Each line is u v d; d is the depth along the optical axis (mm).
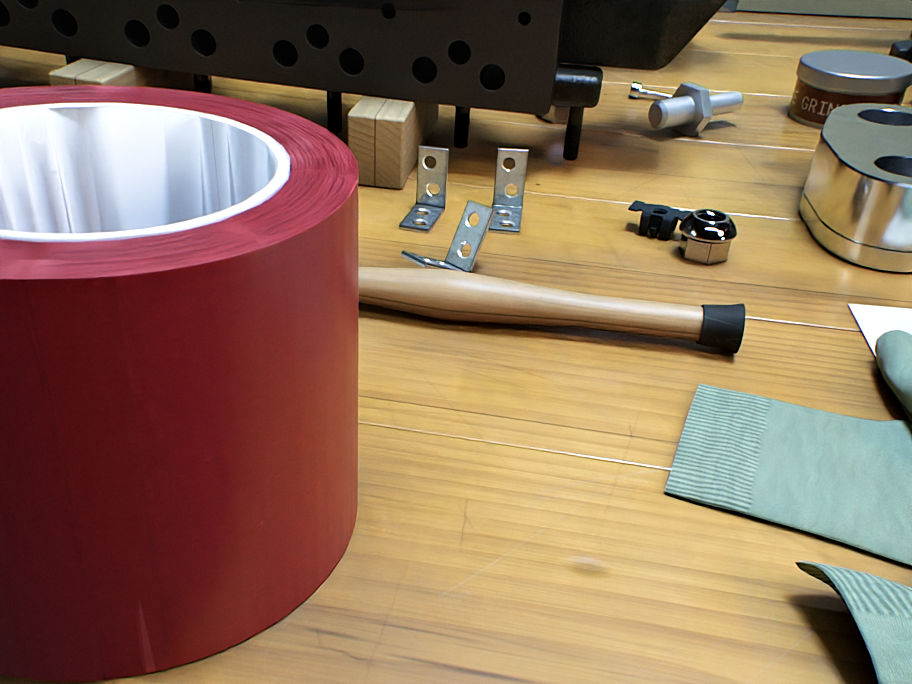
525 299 356
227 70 497
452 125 574
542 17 457
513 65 470
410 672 225
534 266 415
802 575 261
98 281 170
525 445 303
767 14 871
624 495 284
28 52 636
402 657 228
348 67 493
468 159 526
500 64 471
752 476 292
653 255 431
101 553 201
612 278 409
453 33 468
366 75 485
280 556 226
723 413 321
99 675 218
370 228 440
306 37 481
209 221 191
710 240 417
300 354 204
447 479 286
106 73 490
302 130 243
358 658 228
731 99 584
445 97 484
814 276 420
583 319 357
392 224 445
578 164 528
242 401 196
